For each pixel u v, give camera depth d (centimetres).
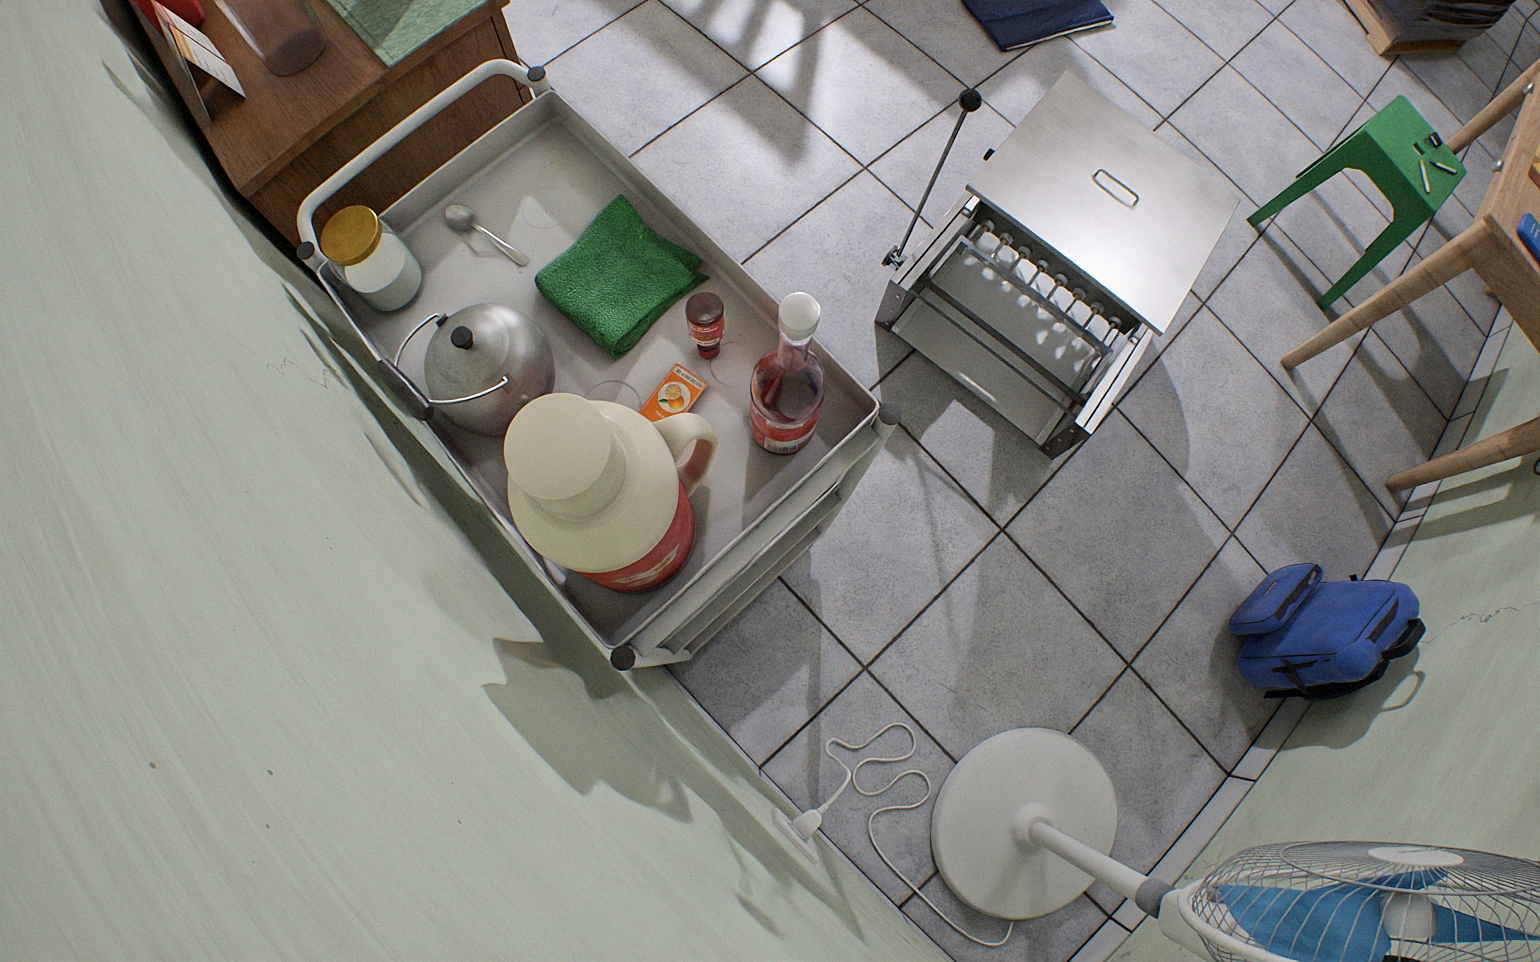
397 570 46.7
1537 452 120.4
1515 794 73.4
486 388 71.3
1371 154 136.8
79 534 18.2
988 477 157.8
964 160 177.6
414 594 46.3
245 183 79.0
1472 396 162.4
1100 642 149.8
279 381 51.8
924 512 155.5
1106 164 123.5
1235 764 143.7
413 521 60.1
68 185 33.1
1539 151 102.0
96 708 14.4
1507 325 166.5
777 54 184.0
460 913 22.7
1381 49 198.8
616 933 31.7
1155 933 119.2
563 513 48.6
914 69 184.5
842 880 106.6
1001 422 160.9
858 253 169.7
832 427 80.8
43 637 14.1
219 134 80.7
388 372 65.7
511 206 86.3
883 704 145.6
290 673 25.2
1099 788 139.0
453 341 68.2
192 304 43.4
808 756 142.6
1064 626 150.5
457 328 68.6
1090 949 130.5
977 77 184.8
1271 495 159.3
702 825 64.5
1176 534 156.1
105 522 20.0
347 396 71.2
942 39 187.8
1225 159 182.9
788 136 177.2
